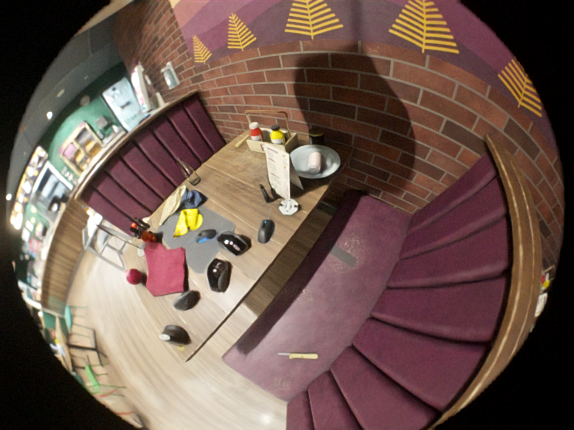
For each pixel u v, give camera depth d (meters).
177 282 0.449
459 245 0.291
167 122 0.918
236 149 0.843
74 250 1.356
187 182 0.763
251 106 0.858
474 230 0.259
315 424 0.131
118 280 1.245
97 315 0.915
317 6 0.223
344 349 0.465
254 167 0.729
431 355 0.142
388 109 0.459
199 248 0.536
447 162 0.436
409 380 0.125
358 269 0.673
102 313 0.951
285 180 0.524
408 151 0.538
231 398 0.553
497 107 0.131
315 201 0.575
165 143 0.979
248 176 0.701
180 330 0.354
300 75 0.539
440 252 0.367
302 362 0.469
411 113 0.410
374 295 0.590
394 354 0.243
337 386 0.291
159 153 0.970
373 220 0.793
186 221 0.611
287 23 0.329
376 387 0.174
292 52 0.451
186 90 1.020
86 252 1.612
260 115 0.889
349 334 0.514
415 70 0.275
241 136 0.918
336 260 0.717
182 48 0.595
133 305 1.063
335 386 0.293
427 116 0.374
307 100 0.638
